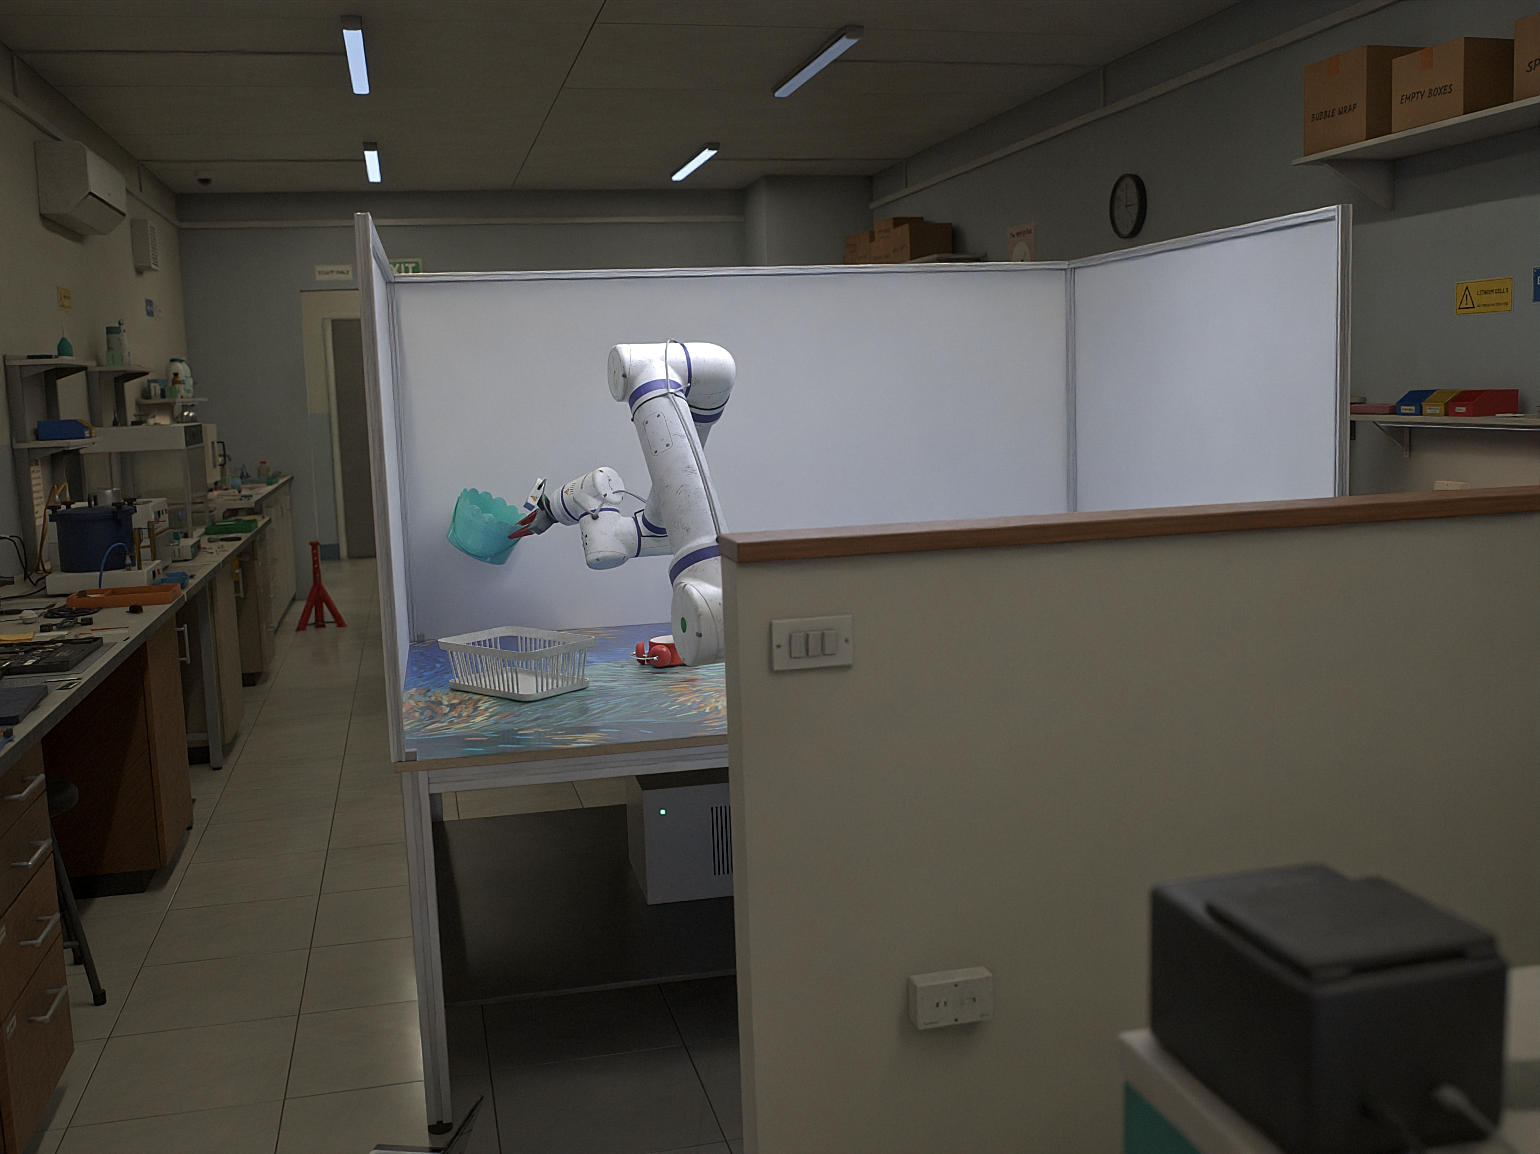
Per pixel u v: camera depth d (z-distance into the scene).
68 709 2.917
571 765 2.630
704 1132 2.635
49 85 6.063
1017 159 7.491
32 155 5.711
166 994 3.330
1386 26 4.641
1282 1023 0.834
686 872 3.163
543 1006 3.203
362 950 3.563
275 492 8.762
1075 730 2.145
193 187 9.166
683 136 8.008
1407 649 2.267
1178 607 2.162
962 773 2.110
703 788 3.149
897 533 2.029
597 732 2.721
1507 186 4.178
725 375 3.032
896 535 2.028
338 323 11.997
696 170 9.299
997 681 2.106
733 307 3.892
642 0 5.145
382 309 3.318
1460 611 2.282
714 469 3.933
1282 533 2.190
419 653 3.618
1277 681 2.217
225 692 5.445
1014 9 5.449
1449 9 4.356
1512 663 2.318
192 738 5.326
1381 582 2.241
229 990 3.343
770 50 5.998
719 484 3.940
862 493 4.030
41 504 5.528
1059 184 7.036
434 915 2.607
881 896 2.102
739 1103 2.738
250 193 9.490
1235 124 5.525
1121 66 6.359
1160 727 2.179
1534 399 4.133
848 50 6.047
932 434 4.054
